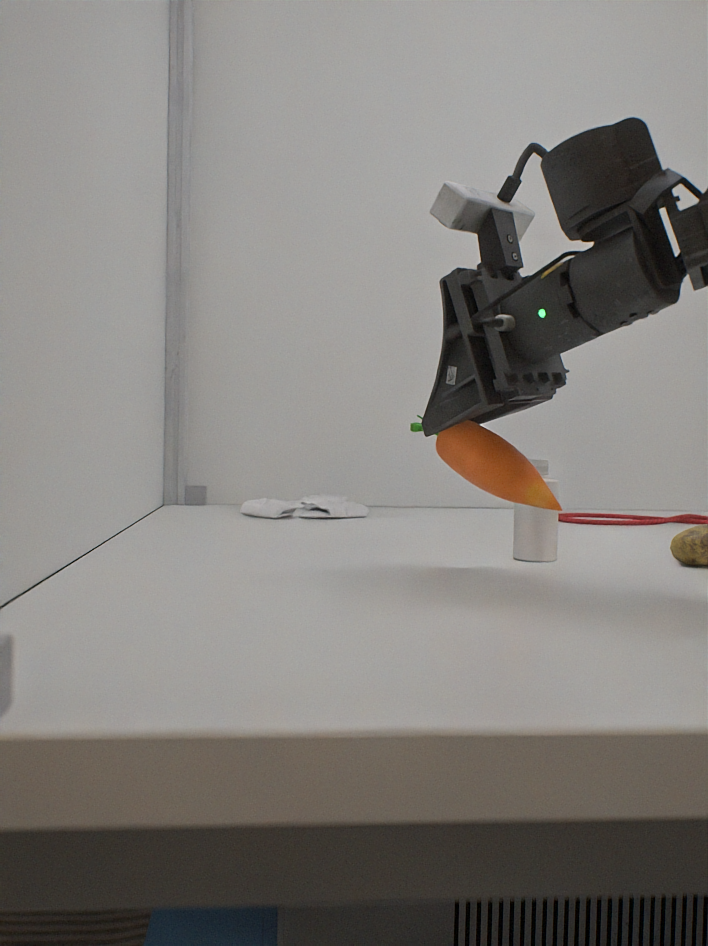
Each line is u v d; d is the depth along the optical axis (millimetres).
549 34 1290
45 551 589
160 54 1125
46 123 572
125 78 868
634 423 1325
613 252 545
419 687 349
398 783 298
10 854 297
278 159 1264
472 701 332
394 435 1294
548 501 621
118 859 301
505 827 312
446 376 650
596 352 1315
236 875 304
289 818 295
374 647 415
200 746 292
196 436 1269
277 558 715
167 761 291
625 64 1302
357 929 764
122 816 290
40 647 401
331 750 295
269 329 1272
